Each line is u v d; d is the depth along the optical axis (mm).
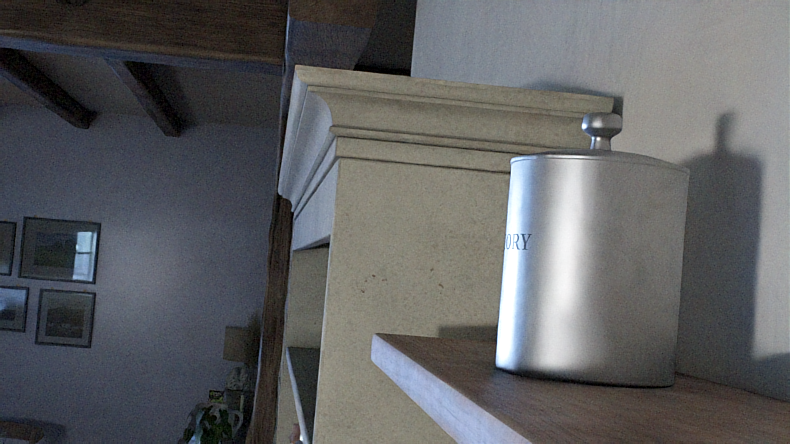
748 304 733
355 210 1038
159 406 6889
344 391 1031
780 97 713
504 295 676
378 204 1041
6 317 6802
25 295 6803
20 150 6853
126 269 6897
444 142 1043
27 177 6852
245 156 7002
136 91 5093
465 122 1043
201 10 3428
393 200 1043
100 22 3390
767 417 534
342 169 1038
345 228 1037
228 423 4950
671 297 651
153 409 6885
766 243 715
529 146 1051
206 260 6953
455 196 1049
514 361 656
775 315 693
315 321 2671
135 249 6908
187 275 6937
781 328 684
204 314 6939
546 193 649
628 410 513
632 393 599
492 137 1049
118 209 6905
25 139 6859
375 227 1040
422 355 746
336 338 1032
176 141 6959
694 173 848
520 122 1046
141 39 3403
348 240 1037
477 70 1844
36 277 6814
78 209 6879
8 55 4746
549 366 637
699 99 852
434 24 2441
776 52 725
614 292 631
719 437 442
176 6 3420
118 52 3472
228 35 3433
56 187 6869
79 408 6837
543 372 639
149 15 3410
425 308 1042
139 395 6879
